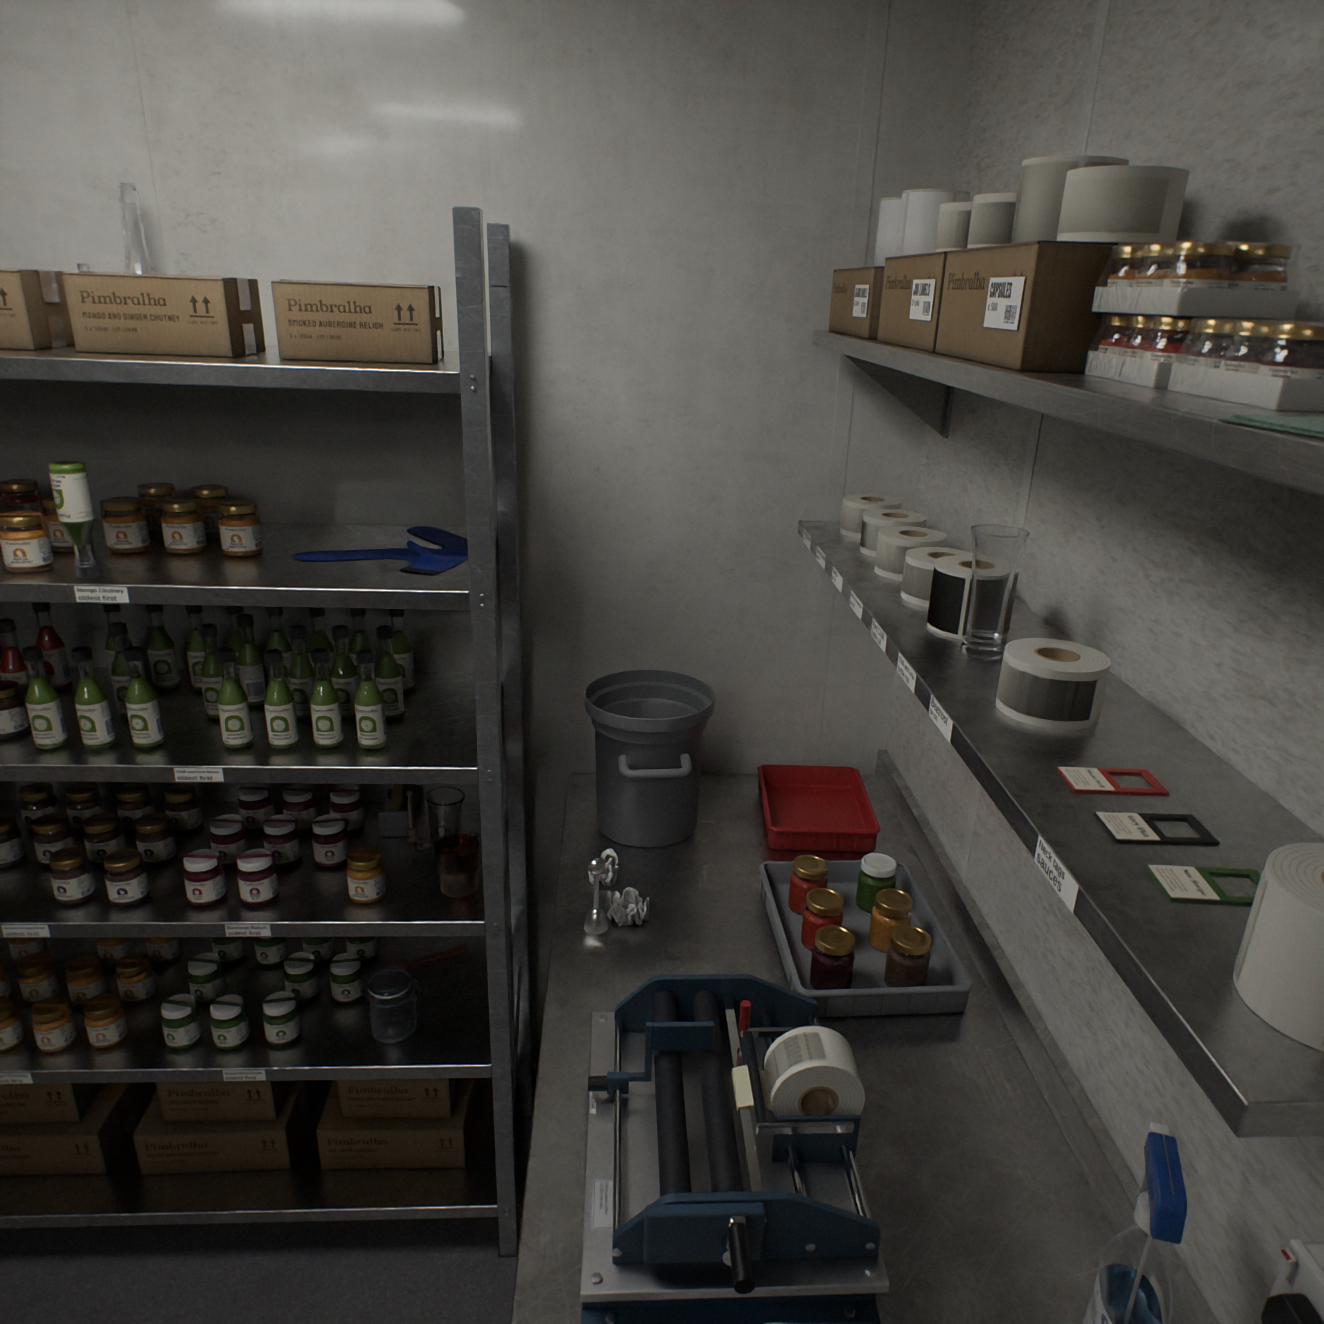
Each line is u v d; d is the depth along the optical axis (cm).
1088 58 124.7
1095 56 122.5
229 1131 200.3
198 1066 182.7
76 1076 181.1
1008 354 92.9
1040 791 87.2
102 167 166.4
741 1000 127.2
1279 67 88.4
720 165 171.3
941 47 166.7
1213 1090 56.5
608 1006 142.4
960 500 169.4
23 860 186.5
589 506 191.8
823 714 210.9
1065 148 130.9
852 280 155.7
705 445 188.7
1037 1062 130.8
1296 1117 54.1
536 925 226.5
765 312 180.5
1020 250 90.5
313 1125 216.1
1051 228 100.6
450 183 170.1
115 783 207.8
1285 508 86.8
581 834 186.9
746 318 180.7
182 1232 206.4
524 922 217.8
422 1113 204.3
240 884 174.4
